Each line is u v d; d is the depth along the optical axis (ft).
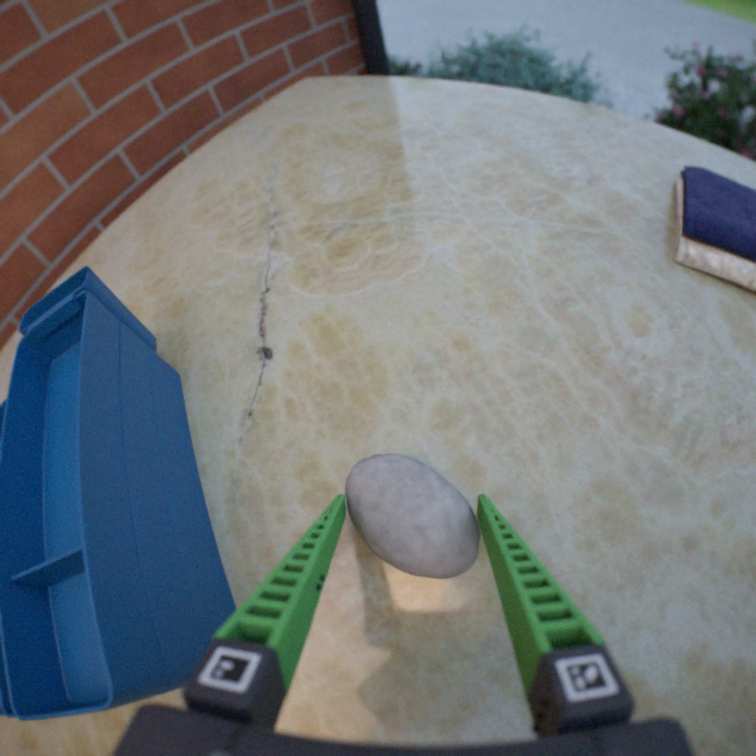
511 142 1.264
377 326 0.940
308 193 1.301
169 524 0.618
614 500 0.636
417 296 0.962
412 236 1.077
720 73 3.186
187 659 0.452
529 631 0.306
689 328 0.766
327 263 1.087
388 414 0.821
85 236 1.730
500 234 1.021
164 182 1.688
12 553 0.442
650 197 1.006
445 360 0.858
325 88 1.909
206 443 0.872
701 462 0.620
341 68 2.625
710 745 0.352
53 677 0.380
